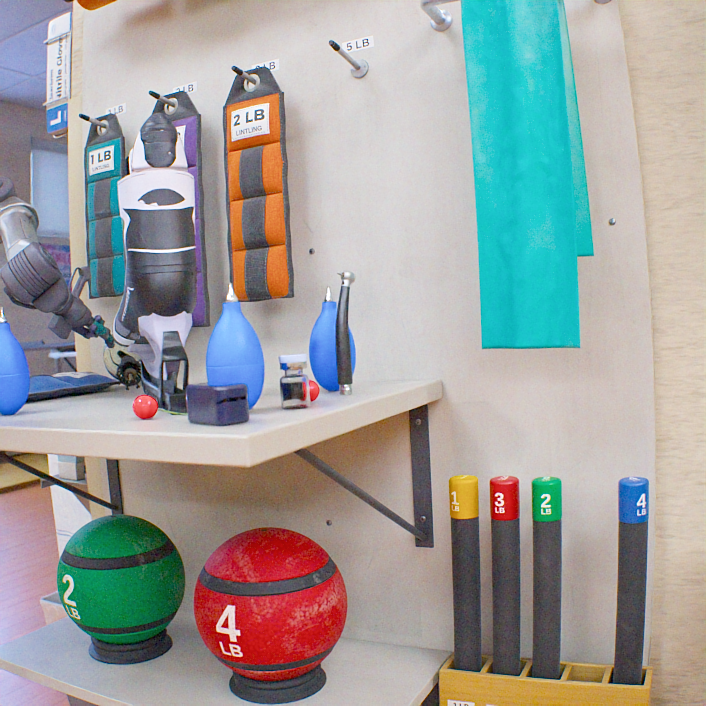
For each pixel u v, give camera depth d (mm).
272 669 821
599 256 851
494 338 844
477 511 873
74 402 918
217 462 563
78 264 1255
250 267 1010
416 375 967
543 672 829
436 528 966
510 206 816
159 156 750
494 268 838
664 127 821
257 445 562
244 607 809
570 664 852
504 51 805
